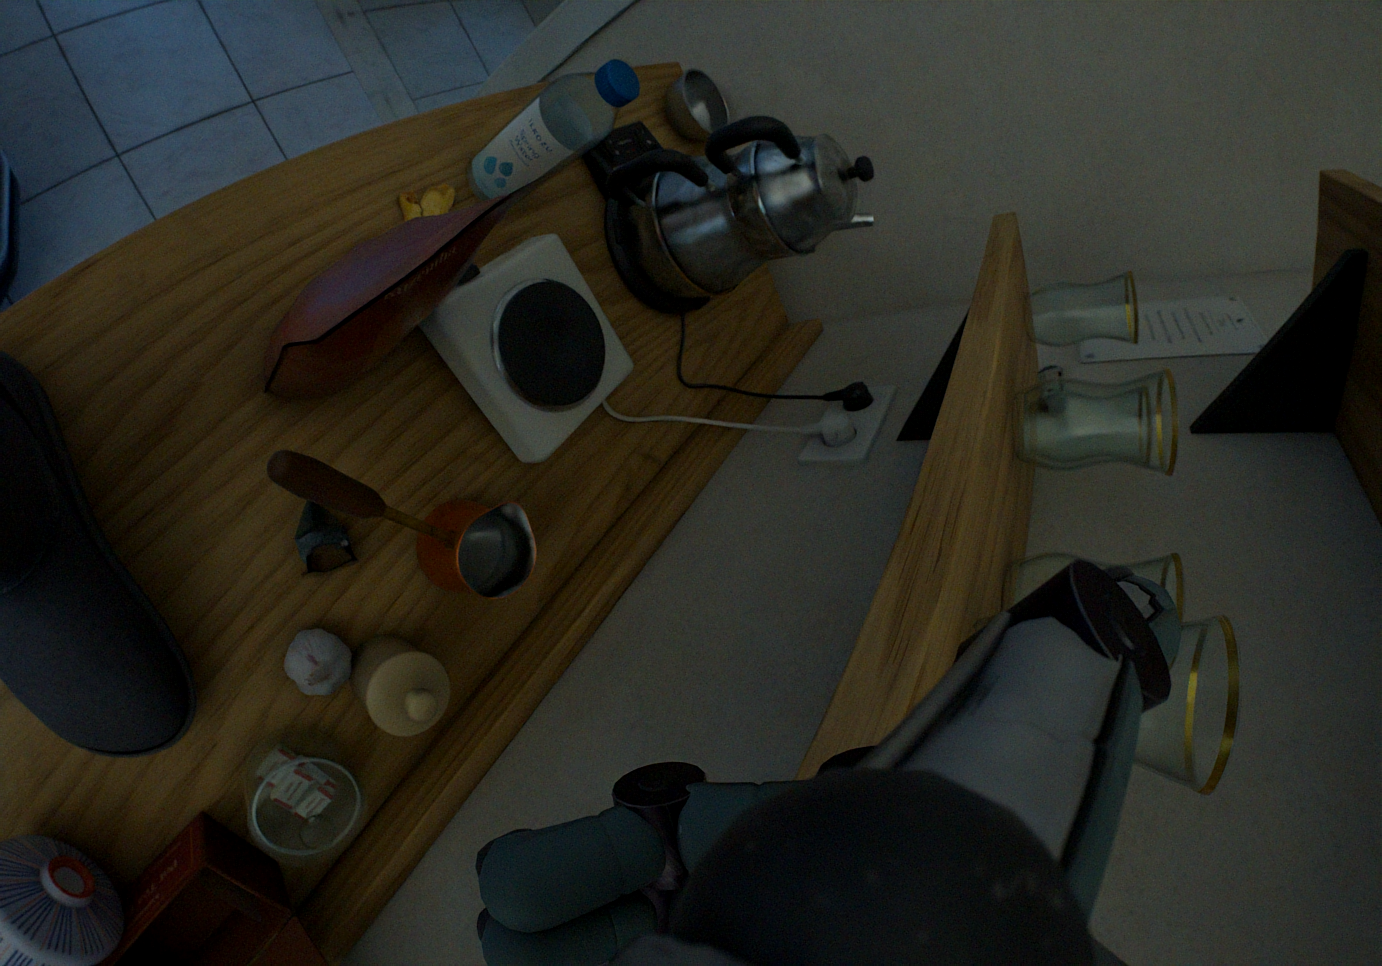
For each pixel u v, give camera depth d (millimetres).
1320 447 263
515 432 441
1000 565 232
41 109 485
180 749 258
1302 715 170
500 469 477
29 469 145
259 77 810
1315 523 231
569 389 464
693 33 637
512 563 432
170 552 266
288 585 330
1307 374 256
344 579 365
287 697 324
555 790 360
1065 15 407
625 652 454
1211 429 329
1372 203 170
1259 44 304
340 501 263
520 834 59
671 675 410
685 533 563
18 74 430
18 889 128
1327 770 145
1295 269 417
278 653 322
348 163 345
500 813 359
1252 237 433
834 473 532
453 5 1145
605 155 528
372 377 380
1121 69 412
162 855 230
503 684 446
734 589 460
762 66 632
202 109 734
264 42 798
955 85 530
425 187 400
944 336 666
